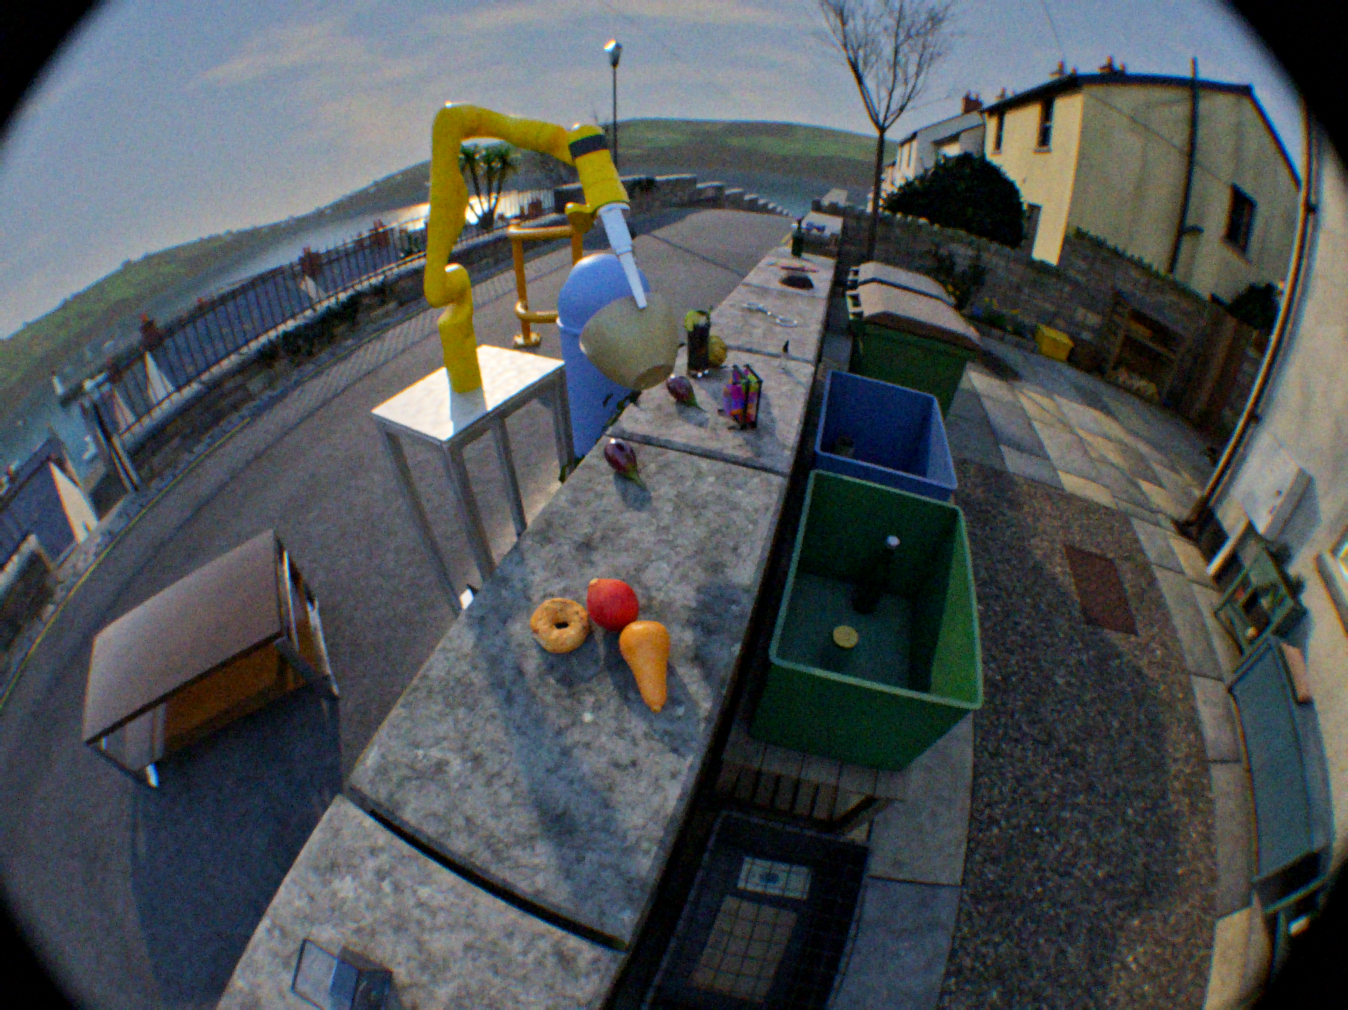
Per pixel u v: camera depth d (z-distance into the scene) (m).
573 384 2.336
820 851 1.034
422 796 0.492
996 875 1.023
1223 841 0.680
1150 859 0.833
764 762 0.947
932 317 1.635
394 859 0.423
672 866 1.179
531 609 0.720
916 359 1.697
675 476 0.969
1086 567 2.021
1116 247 3.538
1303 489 0.942
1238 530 1.598
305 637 1.523
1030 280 4.464
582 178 0.729
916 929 0.949
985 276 4.727
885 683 1.073
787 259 2.584
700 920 1.048
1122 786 1.117
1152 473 2.796
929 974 0.822
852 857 0.993
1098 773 1.194
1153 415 3.806
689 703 0.612
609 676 0.641
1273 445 1.177
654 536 0.842
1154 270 3.391
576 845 0.467
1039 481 2.597
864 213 4.895
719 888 1.122
